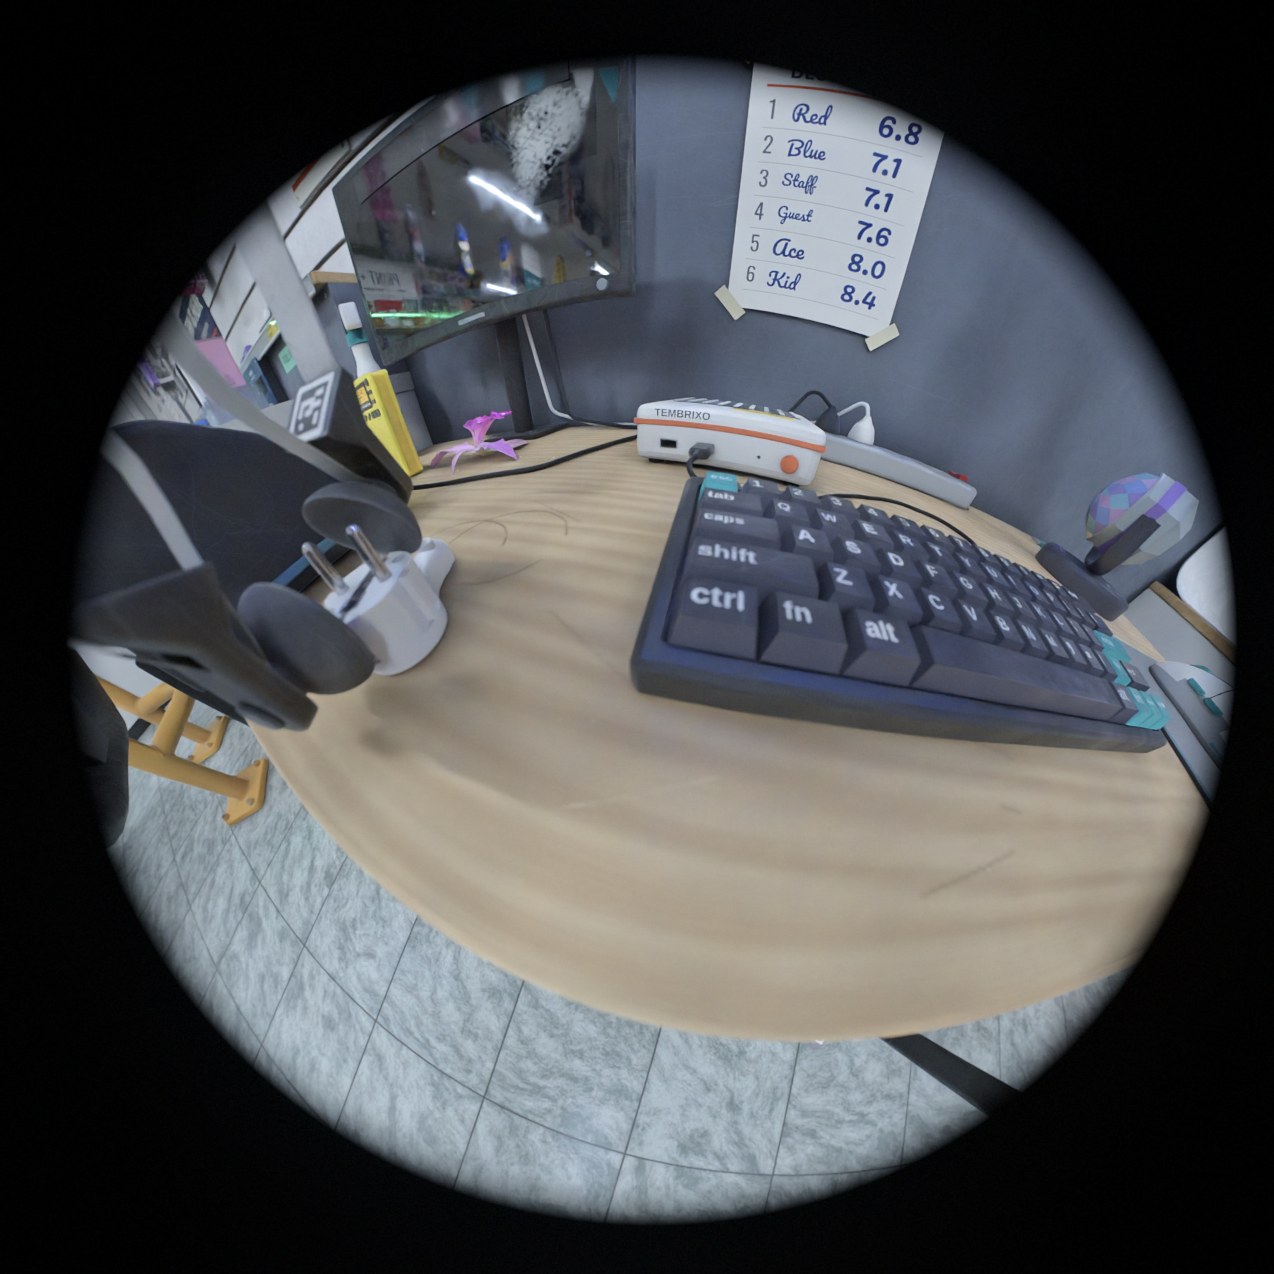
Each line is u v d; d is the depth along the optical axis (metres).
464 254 0.130
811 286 0.174
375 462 0.055
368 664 0.054
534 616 0.092
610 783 0.058
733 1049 0.276
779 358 0.253
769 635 0.064
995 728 0.051
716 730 0.067
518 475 0.204
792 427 0.154
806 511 0.102
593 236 0.123
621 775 0.059
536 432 0.324
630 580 0.105
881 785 0.055
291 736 0.054
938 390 0.203
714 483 0.104
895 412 0.249
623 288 0.160
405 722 0.064
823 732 0.065
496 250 0.130
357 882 0.430
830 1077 0.199
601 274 0.151
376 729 0.061
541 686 0.074
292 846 0.428
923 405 0.226
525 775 0.058
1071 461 0.157
